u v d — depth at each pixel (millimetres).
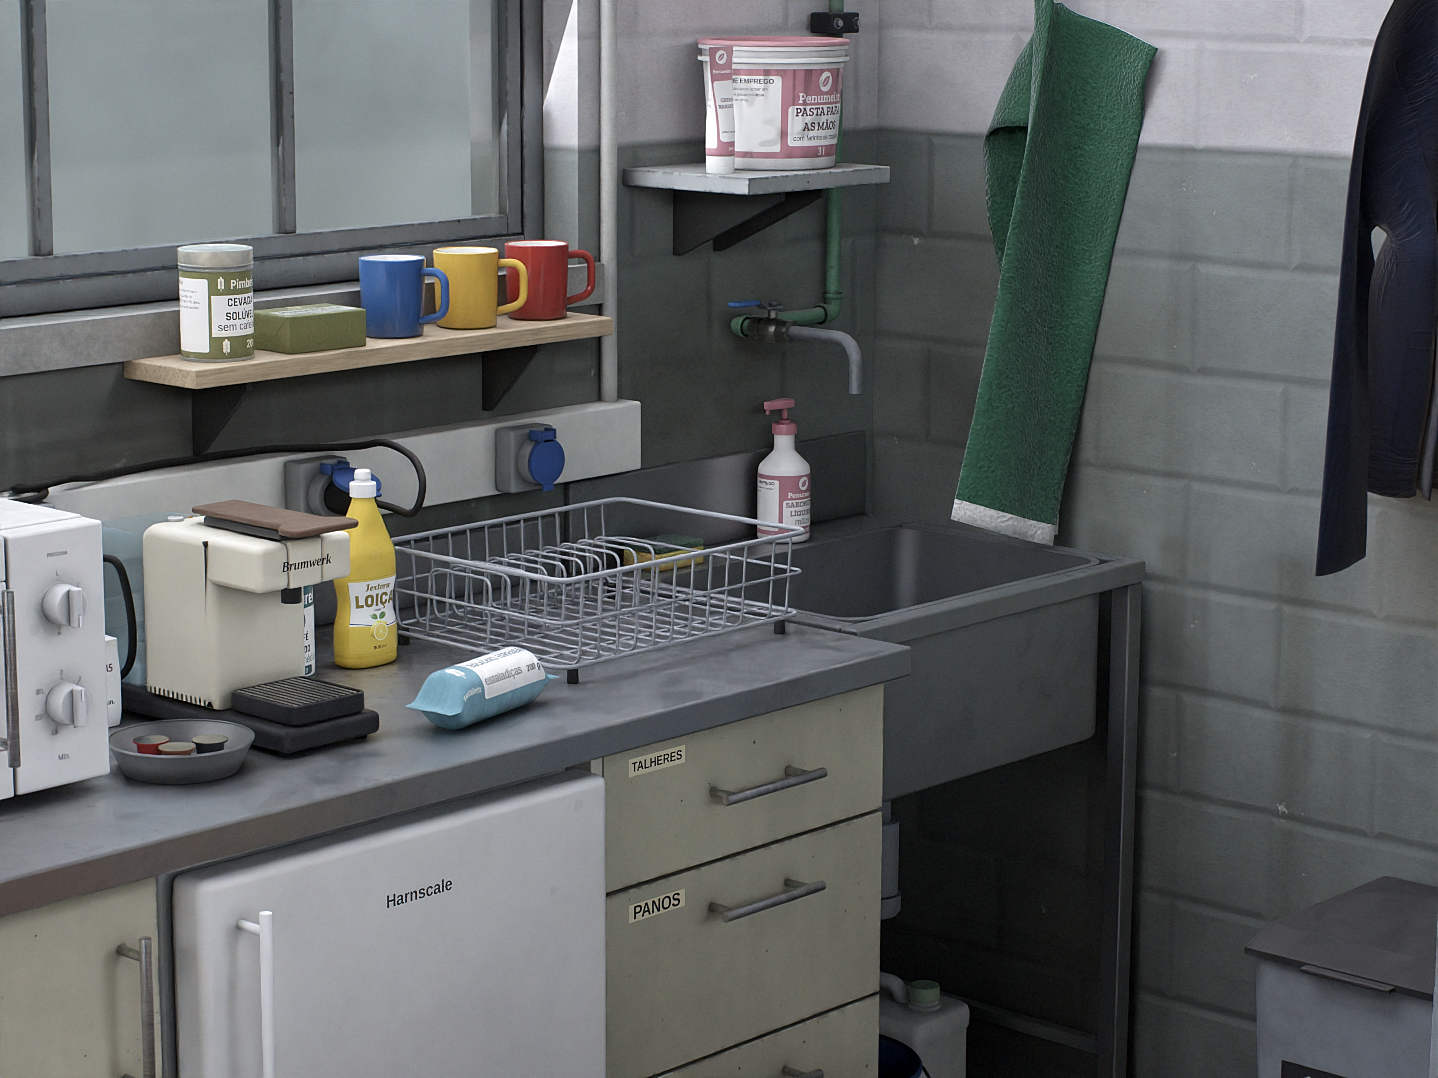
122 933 3014
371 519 3640
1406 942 3789
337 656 3659
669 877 3580
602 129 4121
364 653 3652
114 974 3013
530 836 3346
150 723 3274
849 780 3795
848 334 4209
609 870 3504
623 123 4170
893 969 4749
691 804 3591
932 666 4033
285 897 3105
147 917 3033
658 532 4303
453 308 3880
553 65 4123
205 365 3571
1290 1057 3819
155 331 3630
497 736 3360
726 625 3891
